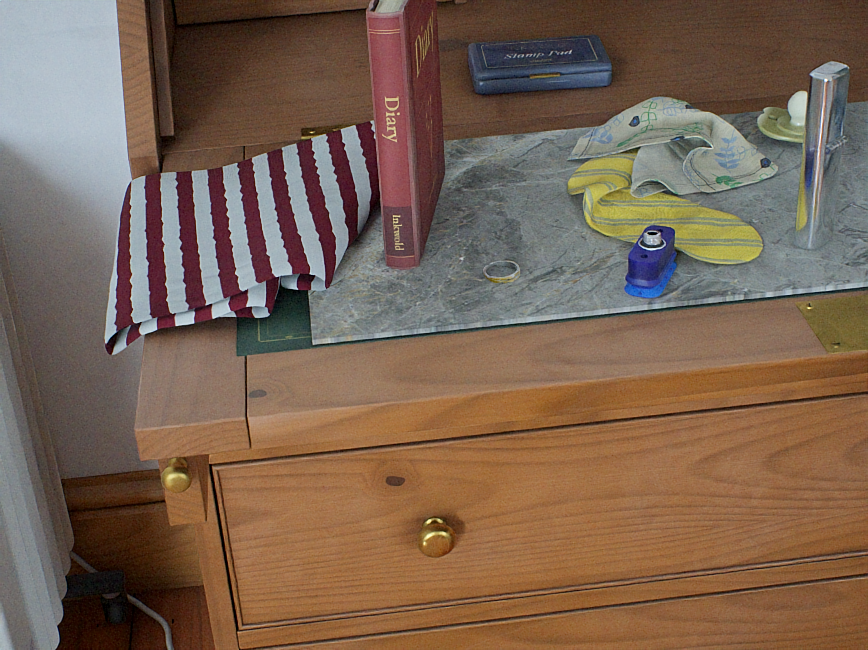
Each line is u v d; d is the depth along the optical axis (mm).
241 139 983
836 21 1123
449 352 737
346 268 811
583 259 806
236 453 1080
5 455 1362
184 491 785
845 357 720
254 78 1079
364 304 776
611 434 1116
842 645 1267
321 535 1133
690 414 1111
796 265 789
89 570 1678
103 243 1503
